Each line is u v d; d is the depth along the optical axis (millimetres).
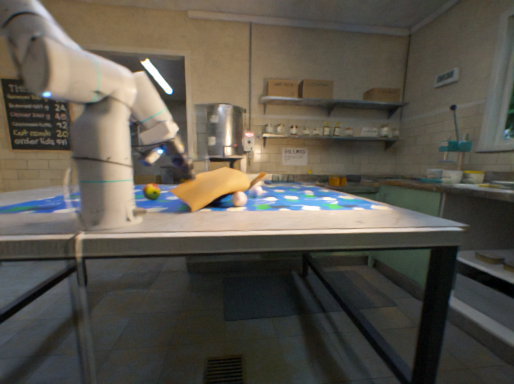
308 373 1102
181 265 2244
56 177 2390
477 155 1877
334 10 2226
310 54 2473
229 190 869
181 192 833
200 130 2473
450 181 1544
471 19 1919
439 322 730
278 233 580
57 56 461
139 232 570
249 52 2401
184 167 831
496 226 1568
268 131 2360
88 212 577
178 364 1143
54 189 1399
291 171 2664
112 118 570
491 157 1778
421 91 2418
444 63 2160
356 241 606
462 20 1993
